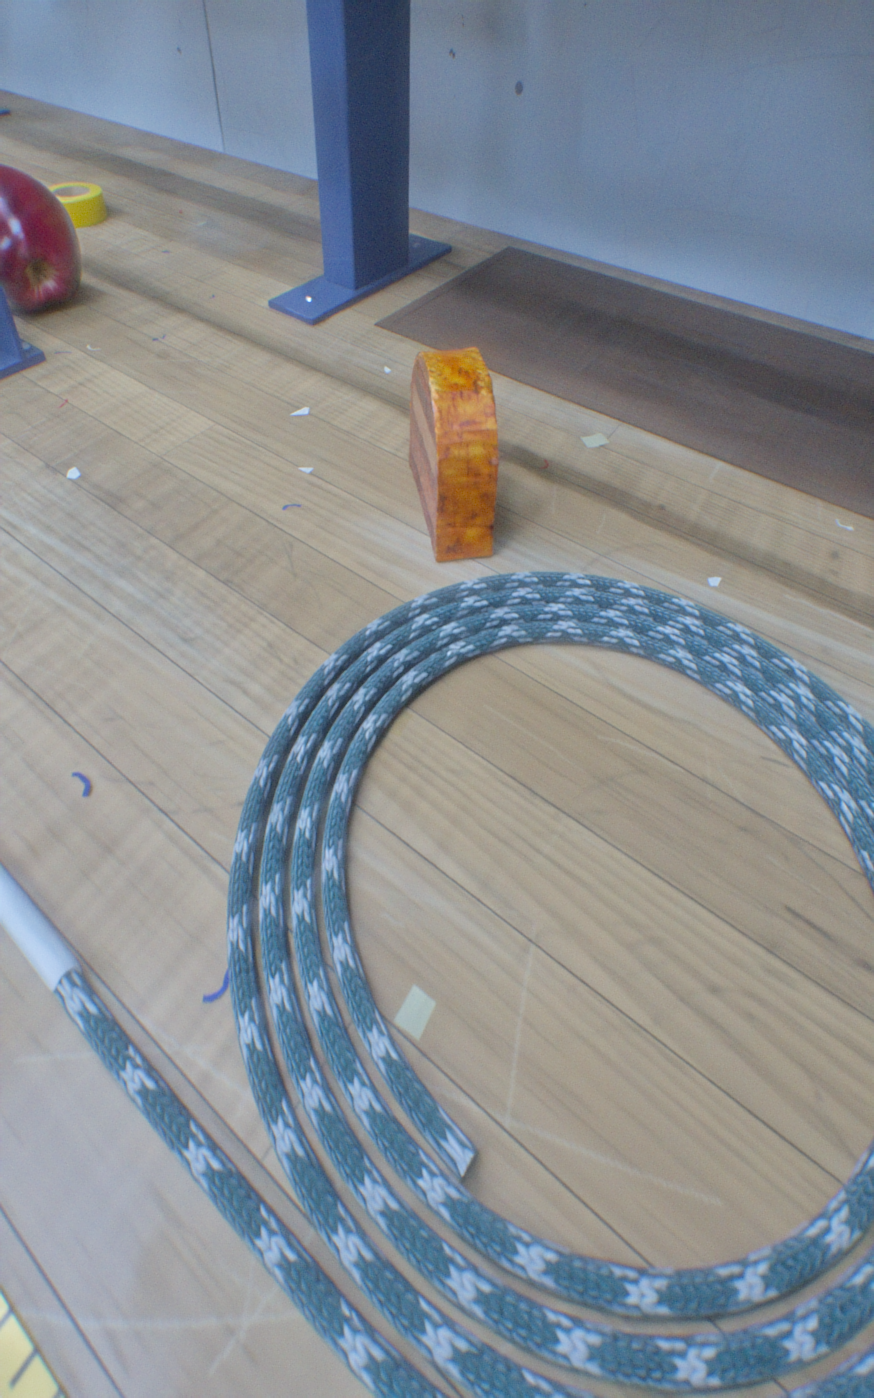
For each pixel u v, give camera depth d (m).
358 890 0.218
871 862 0.223
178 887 0.217
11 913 0.200
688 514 0.361
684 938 0.212
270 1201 0.166
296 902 0.207
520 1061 0.187
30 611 0.296
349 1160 0.165
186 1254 0.159
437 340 0.490
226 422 0.407
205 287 0.545
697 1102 0.182
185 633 0.291
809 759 0.249
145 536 0.333
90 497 0.353
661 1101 0.182
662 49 0.513
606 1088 0.184
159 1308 0.152
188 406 0.418
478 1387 0.141
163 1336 0.149
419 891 0.219
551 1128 0.177
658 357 0.484
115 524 0.339
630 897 0.220
